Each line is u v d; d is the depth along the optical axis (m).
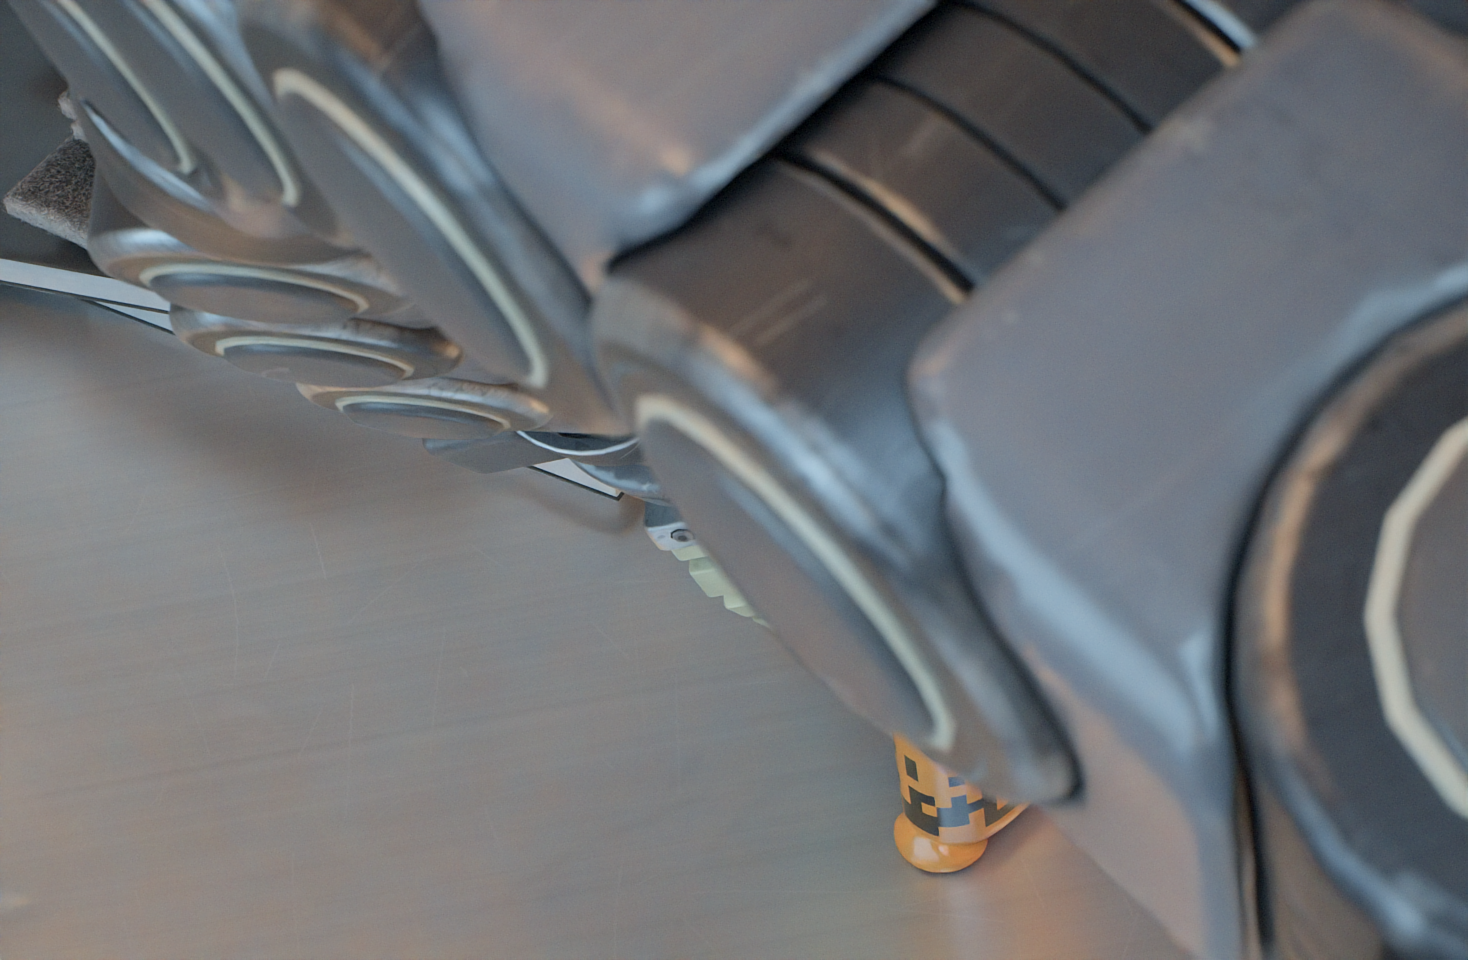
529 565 0.902
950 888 0.829
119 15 0.391
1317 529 0.280
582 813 0.855
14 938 0.855
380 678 0.887
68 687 0.898
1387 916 0.272
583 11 0.322
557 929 0.837
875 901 0.830
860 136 0.307
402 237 0.345
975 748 0.315
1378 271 0.290
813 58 0.311
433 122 0.330
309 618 0.901
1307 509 0.281
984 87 0.304
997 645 0.299
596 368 0.342
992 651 0.299
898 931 0.824
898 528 0.295
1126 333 0.292
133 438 0.944
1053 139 0.300
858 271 0.299
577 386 0.348
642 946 0.831
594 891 0.842
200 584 0.912
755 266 0.303
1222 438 0.288
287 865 0.857
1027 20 0.306
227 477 0.932
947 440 0.293
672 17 0.318
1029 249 0.296
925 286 0.298
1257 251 0.292
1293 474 0.283
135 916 0.854
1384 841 0.272
